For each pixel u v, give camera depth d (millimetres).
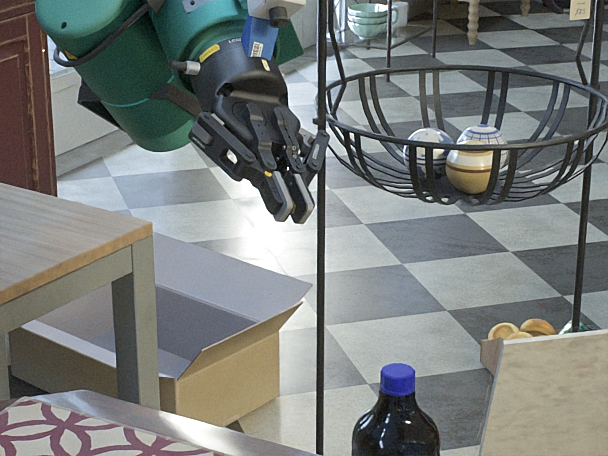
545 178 4178
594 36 2070
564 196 4024
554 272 3482
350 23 5299
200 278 2977
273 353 2796
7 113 3204
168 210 3912
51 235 1533
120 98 1300
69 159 4337
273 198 1073
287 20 1123
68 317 3030
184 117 1344
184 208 3927
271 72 1141
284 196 1073
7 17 3144
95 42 1230
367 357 3026
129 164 4307
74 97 4379
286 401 2834
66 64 1264
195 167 4278
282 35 1206
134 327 1591
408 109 4897
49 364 2836
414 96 5061
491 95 2214
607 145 4495
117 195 4032
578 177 4188
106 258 1521
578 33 6049
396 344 3088
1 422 1194
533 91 5129
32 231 1545
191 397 2626
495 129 2059
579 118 4791
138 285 1576
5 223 1569
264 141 1102
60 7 1234
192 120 1355
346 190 4074
